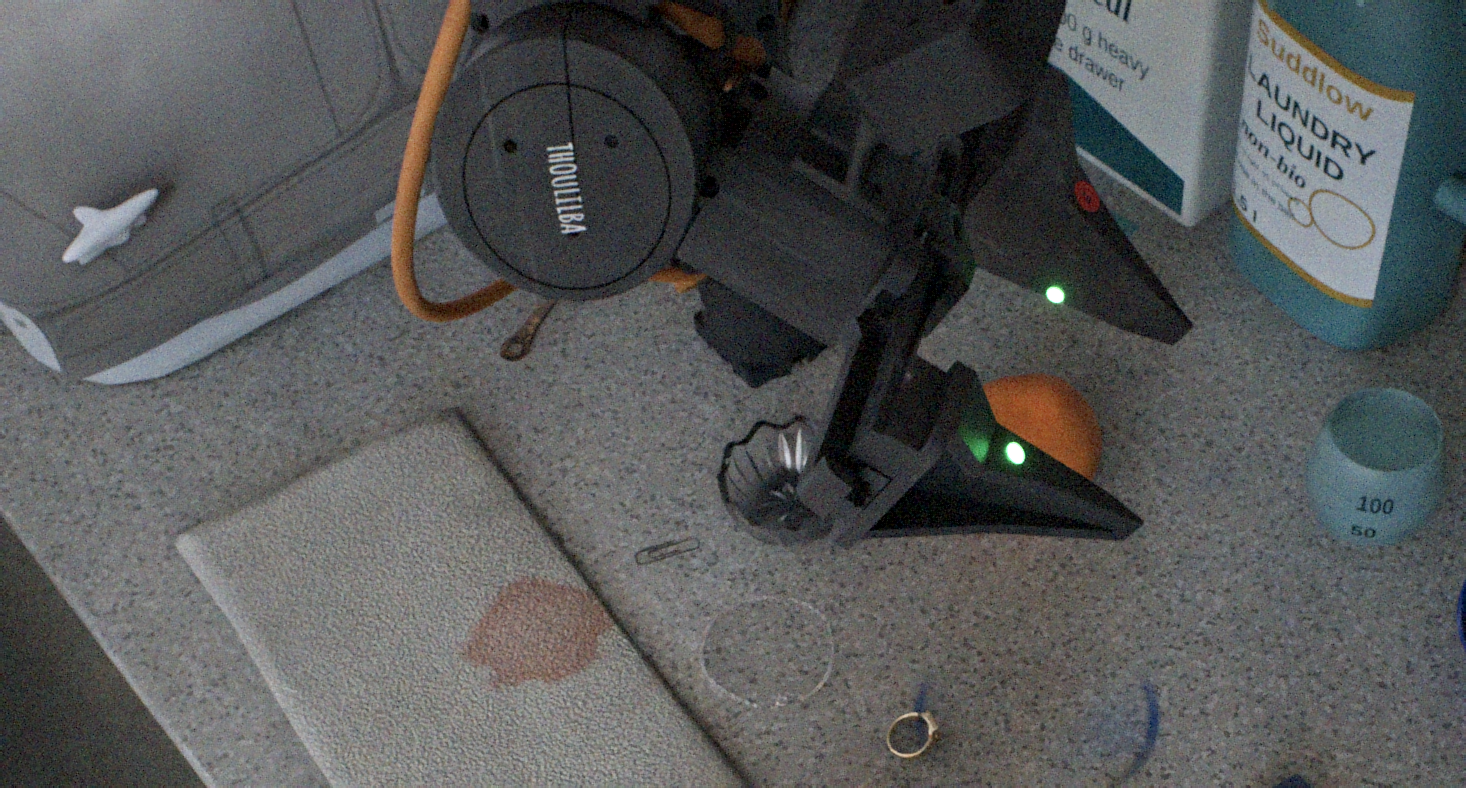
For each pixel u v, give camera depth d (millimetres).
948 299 570
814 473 523
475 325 1040
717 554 955
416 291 699
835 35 1154
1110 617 928
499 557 946
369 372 1024
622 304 1044
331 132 920
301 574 942
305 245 949
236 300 951
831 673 916
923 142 501
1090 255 607
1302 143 934
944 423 518
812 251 540
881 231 541
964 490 572
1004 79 482
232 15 852
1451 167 921
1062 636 923
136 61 838
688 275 963
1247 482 968
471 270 1061
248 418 1010
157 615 945
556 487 980
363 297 1053
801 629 930
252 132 894
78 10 817
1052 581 940
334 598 934
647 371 1019
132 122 853
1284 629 921
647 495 975
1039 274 620
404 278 685
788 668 918
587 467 986
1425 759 882
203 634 939
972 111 490
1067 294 622
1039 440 927
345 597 934
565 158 467
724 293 968
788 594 941
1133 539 952
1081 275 614
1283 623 923
